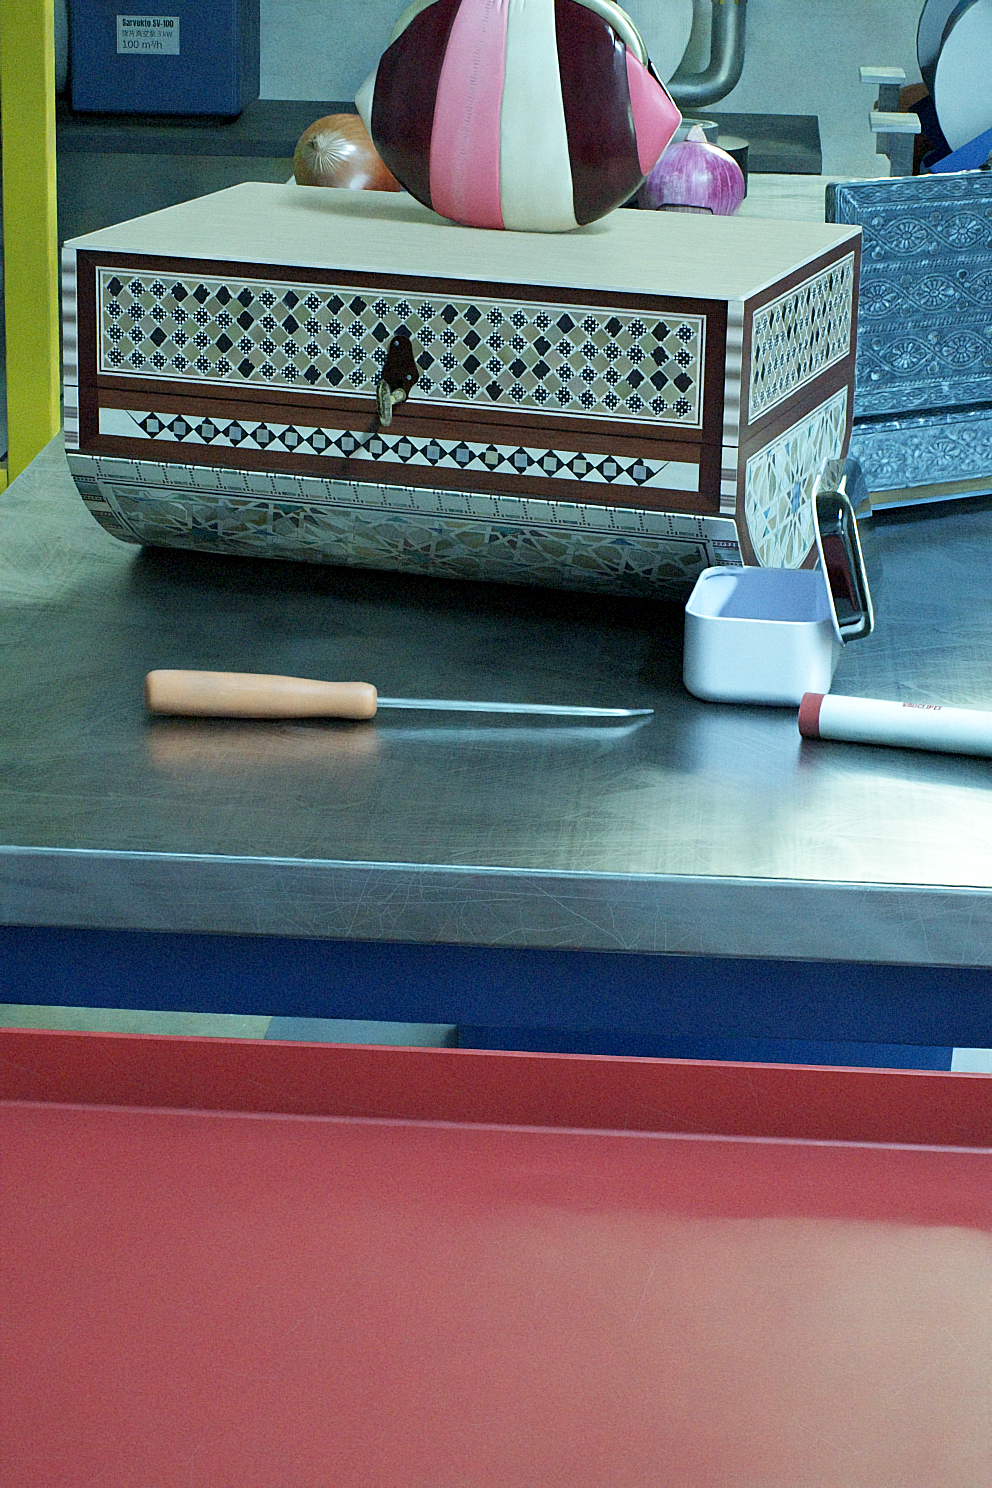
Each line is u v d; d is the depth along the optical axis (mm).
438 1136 1081
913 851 1224
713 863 1208
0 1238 1006
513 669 1432
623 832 1237
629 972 1237
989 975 1227
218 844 1217
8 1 3714
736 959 1232
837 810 1266
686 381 1425
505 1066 1082
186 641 1463
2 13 3718
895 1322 966
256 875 1207
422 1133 1083
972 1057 2630
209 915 1212
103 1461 884
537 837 1230
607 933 1203
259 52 6415
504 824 1243
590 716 1371
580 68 1515
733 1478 882
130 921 1215
